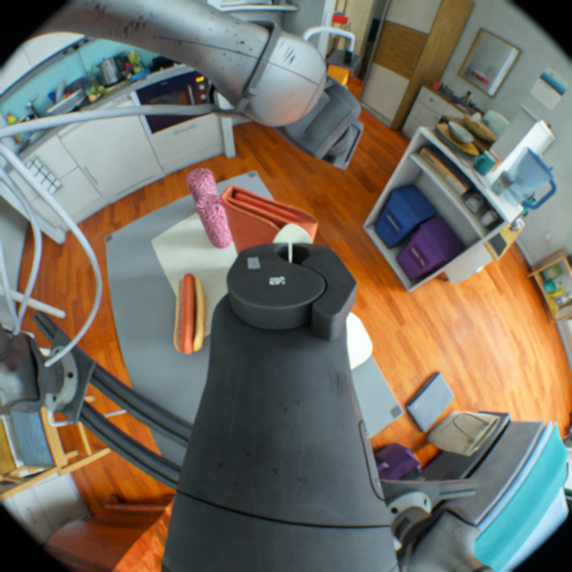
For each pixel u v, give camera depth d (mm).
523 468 397
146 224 392
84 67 604
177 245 377
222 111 108
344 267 109
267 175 1657
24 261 1187
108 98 734
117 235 378
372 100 2182
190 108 109
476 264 1063
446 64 1302
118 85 812
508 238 1002
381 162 1884
